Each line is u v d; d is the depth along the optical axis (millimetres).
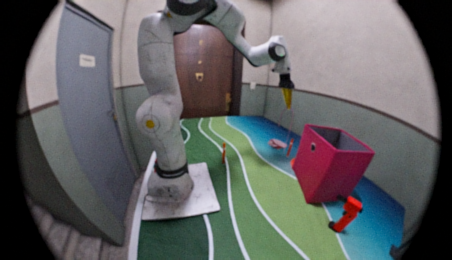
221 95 1649
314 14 704
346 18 440
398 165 286
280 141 932
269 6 1196
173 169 373
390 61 261
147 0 725
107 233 462
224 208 411
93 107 639
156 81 286
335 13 505
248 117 1619
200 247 264
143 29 197
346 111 716
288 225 332
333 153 312
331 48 703
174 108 283
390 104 346
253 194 480
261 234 312
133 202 1045
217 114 1740
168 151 338
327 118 907
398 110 290
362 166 301
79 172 403
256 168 647
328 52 746
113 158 924
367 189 387
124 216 844
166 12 208
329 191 367
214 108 1690
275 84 1554
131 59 993
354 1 279
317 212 359
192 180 494
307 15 782
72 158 361
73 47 268
